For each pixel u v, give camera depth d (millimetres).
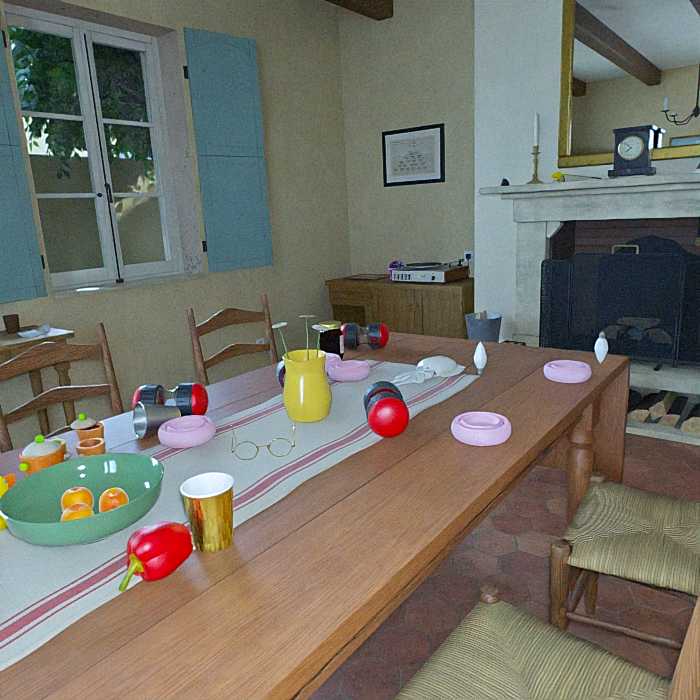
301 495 1002
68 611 729
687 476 2596
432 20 4158
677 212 2948
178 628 691
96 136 3362
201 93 3634
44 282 3004
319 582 763
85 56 3264
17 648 669
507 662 1014
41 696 601
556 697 944
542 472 2705
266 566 804
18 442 3014
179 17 3498
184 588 765
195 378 3877
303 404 1322
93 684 613
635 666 1000
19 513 907
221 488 883
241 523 920
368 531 879
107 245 3497
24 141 2885
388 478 1048
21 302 2954
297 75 4332
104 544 878
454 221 4394
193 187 3711
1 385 2920
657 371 3018
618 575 1278
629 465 2731
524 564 2025
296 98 4349
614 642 1649
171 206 3821
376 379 1659
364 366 1667
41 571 817
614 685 952
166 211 3795
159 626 696
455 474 1050
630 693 943
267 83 4107
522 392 1483
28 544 888
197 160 3692
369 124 4663
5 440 1599
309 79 4438
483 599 1178
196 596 749
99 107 3369
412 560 806
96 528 820
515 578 1952
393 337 2192
